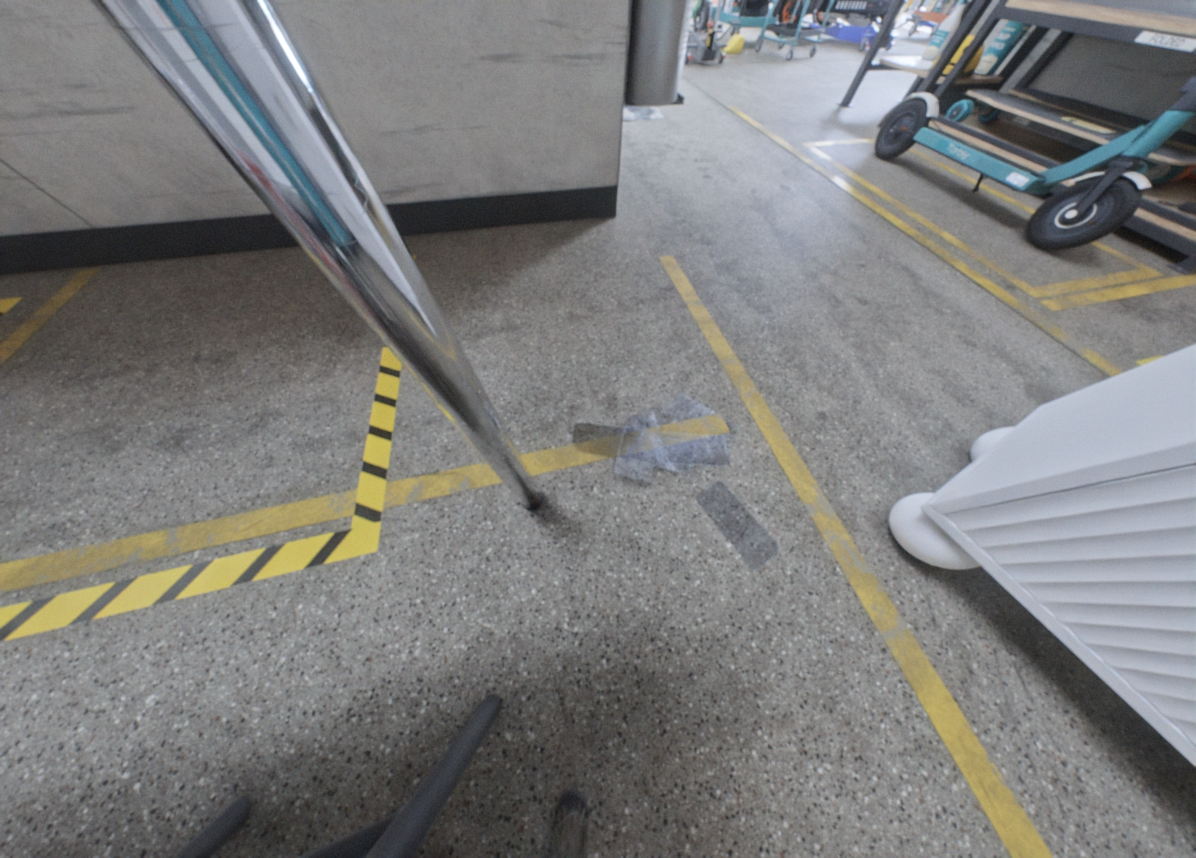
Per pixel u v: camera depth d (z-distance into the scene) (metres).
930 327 0.857
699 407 0.691
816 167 1.432
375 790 0.376
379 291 0.144
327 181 0.109
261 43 0.084
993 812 0.379
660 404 0.693
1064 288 0.972
